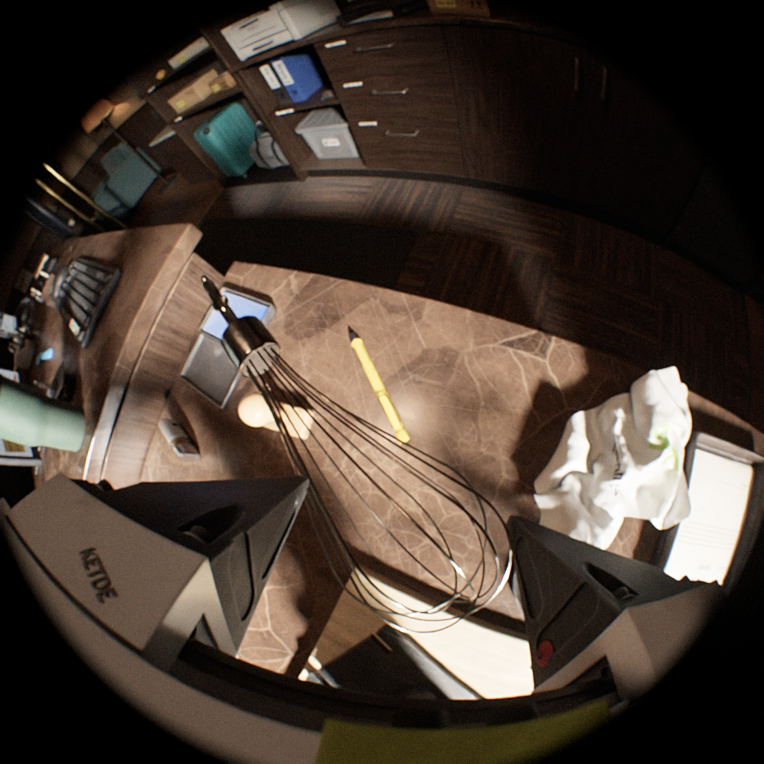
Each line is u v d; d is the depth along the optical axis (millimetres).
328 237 1446
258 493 77
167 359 386
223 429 354
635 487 202
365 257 1347
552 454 253
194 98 1091
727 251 657
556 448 253
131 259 378
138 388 352
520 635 207
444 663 209
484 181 1244
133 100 1277
